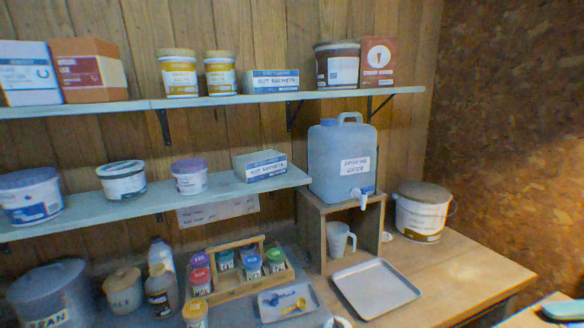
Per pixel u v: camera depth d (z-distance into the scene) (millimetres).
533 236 988
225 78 772
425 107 1315
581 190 843
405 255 1078
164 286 795
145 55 811
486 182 1124
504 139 1034
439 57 1249
